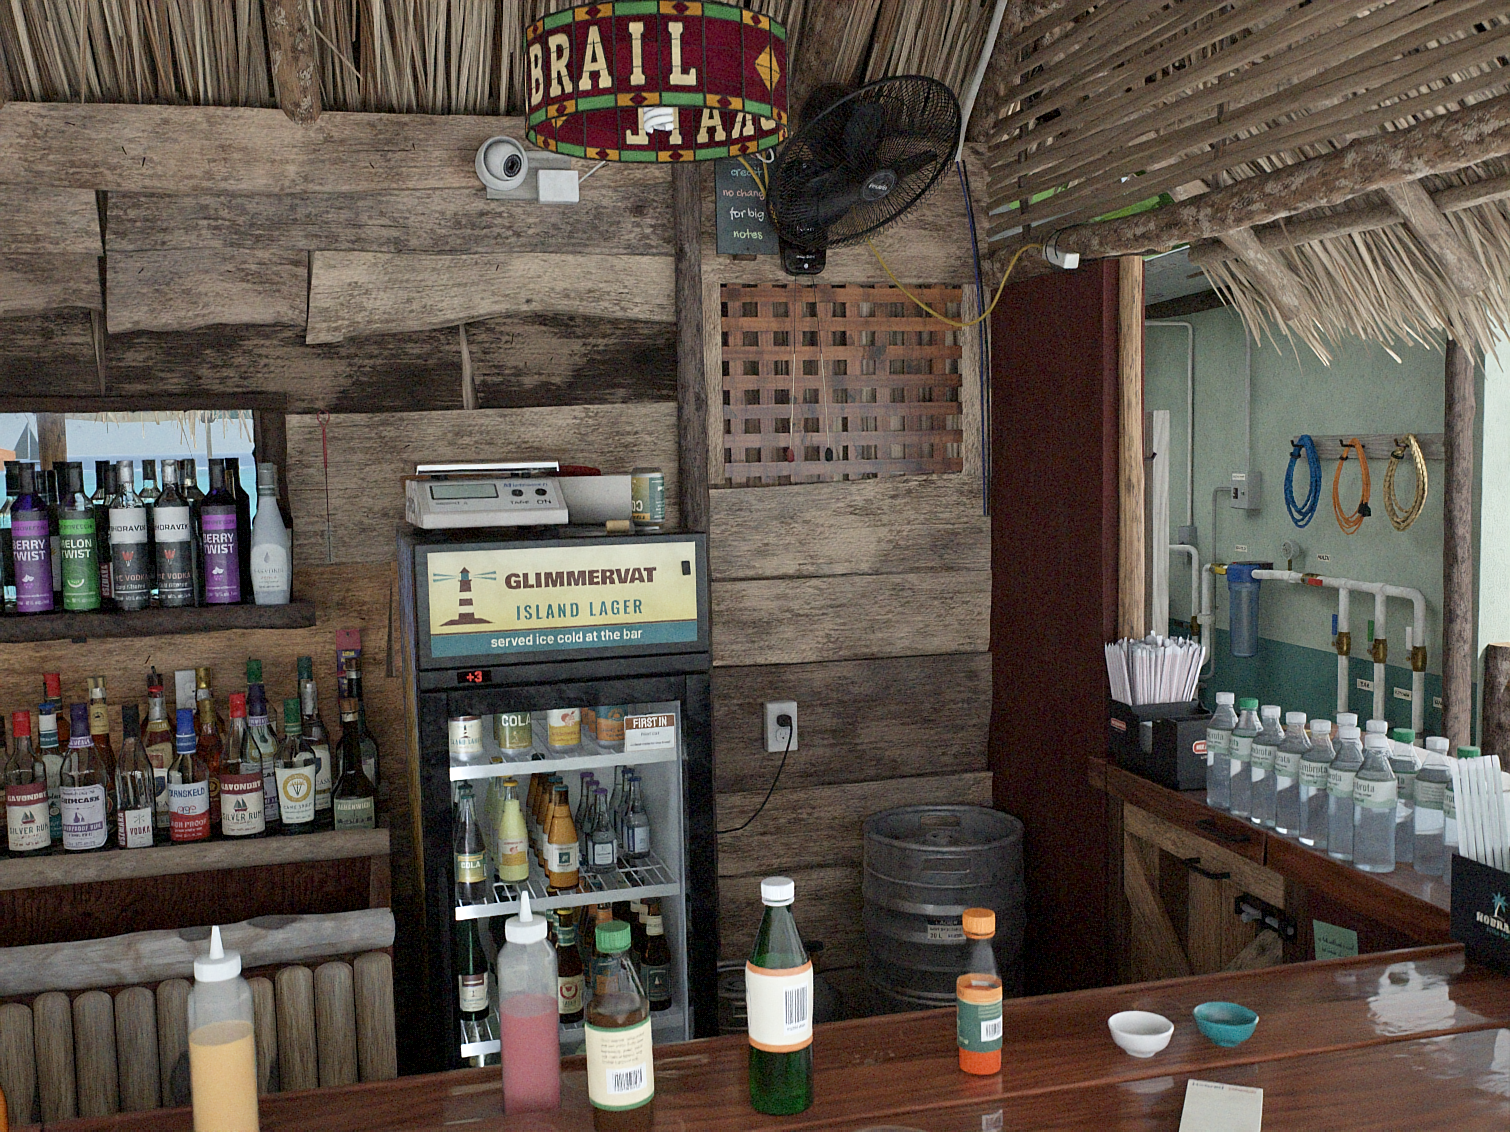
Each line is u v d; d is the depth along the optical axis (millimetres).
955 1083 1449
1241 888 2618
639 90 2010
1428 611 4440
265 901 2877
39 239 3026
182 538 2946
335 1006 2499
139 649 3142
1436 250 2951
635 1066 1341
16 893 2758
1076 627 3200
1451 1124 1343
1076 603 3195
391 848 3287
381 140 3194
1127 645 2969
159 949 2443
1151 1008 1727
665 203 3368
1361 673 4757
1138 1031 1538
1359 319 3660
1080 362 3128
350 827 2942
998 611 3608
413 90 3308
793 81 3356
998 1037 1465
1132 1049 1492
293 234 3154
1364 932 2285
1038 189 3244
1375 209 3126
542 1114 1403
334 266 3191
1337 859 2309
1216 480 5542
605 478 2956
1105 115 2962
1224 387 5462
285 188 3144
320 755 3049
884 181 3077
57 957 2402
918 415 3545
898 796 3624
